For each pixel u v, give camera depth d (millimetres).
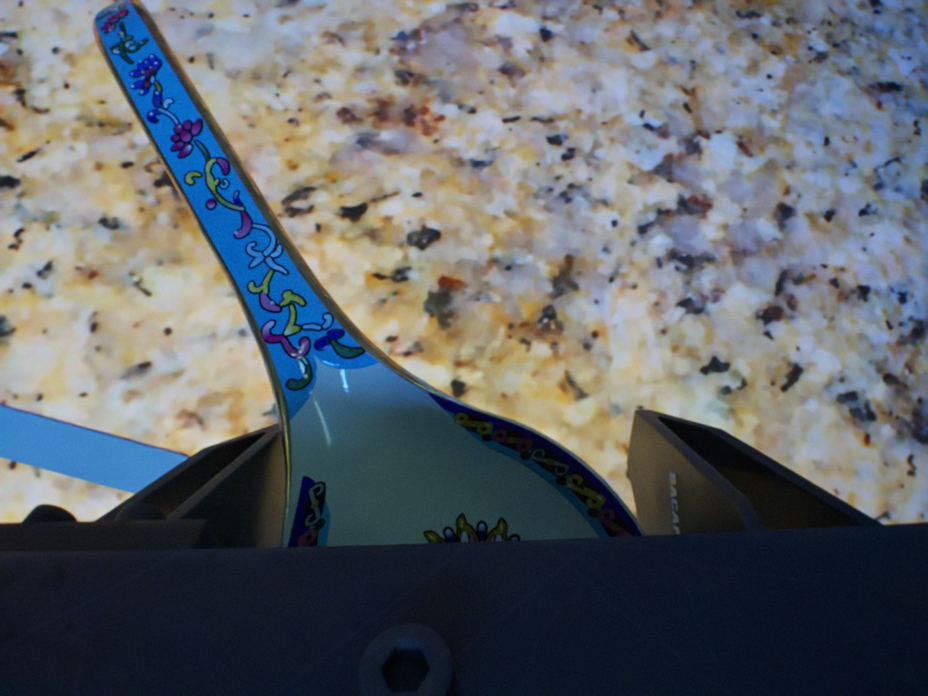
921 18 239
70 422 156
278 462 96
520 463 97
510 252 186
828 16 231
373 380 100
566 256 188
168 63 124
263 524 88
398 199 185
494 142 195
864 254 205
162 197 175
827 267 201
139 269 169
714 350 187
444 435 100
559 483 94
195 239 173
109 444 156
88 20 186
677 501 80
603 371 181
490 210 189
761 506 83
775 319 193
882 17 235
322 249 178
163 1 191
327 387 101
